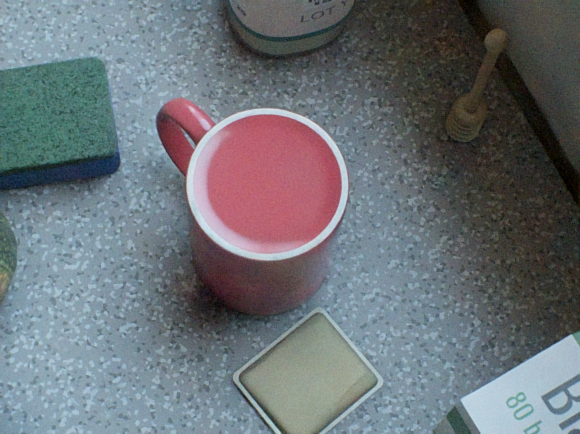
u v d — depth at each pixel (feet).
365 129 2.293
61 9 2.350
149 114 2.281
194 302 2.156
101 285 2.158
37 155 2.134
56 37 2.328
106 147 2.146
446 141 2.293
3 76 2.185
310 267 1.959
